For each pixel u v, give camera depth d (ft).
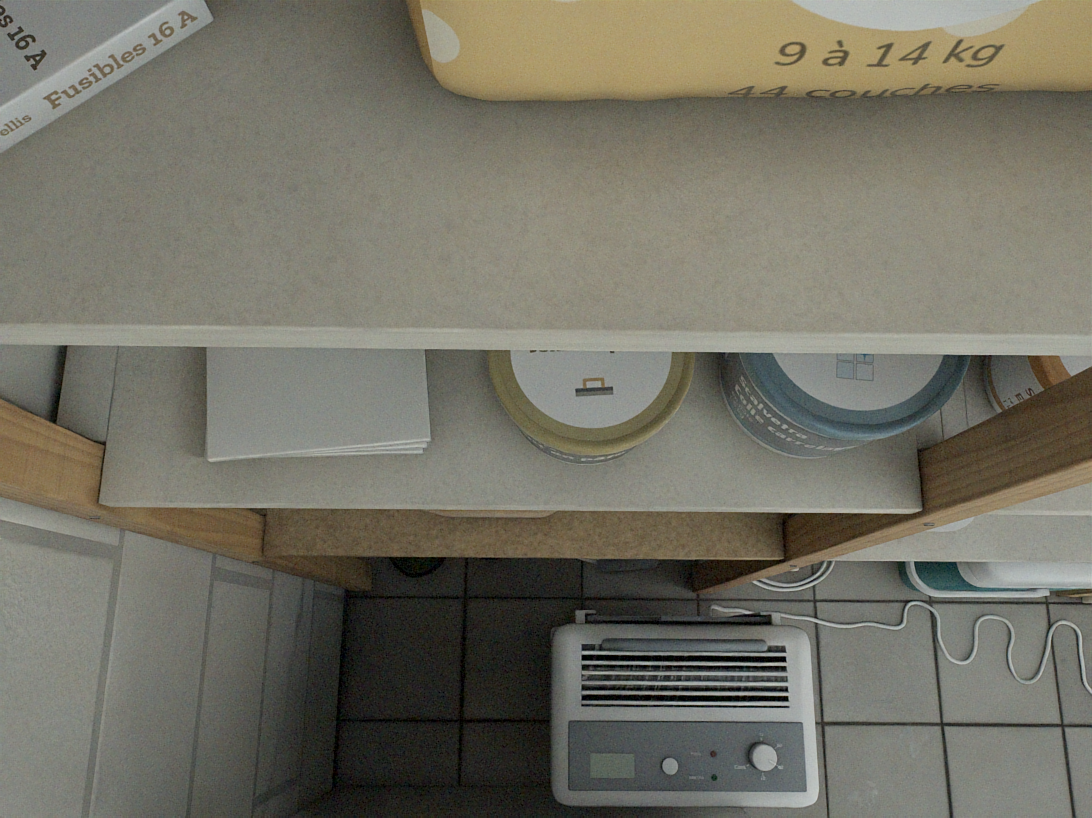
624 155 0.913
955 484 1.843
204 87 0.926
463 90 0.870
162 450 1.999
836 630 5.063
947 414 2.043
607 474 1.999
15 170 0.900
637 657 3.464
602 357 1.758
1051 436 1.496
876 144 0.920
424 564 4.971
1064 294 0.883
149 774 2.587
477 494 1.984
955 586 4.562
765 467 2.007
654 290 0.878
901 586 5.128
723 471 2.004
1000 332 0.872
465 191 0.901
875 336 0.873
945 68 0.837
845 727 4.937
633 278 0.881
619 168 0.910
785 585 5.101
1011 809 4.847
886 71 0.834
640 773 3.353
